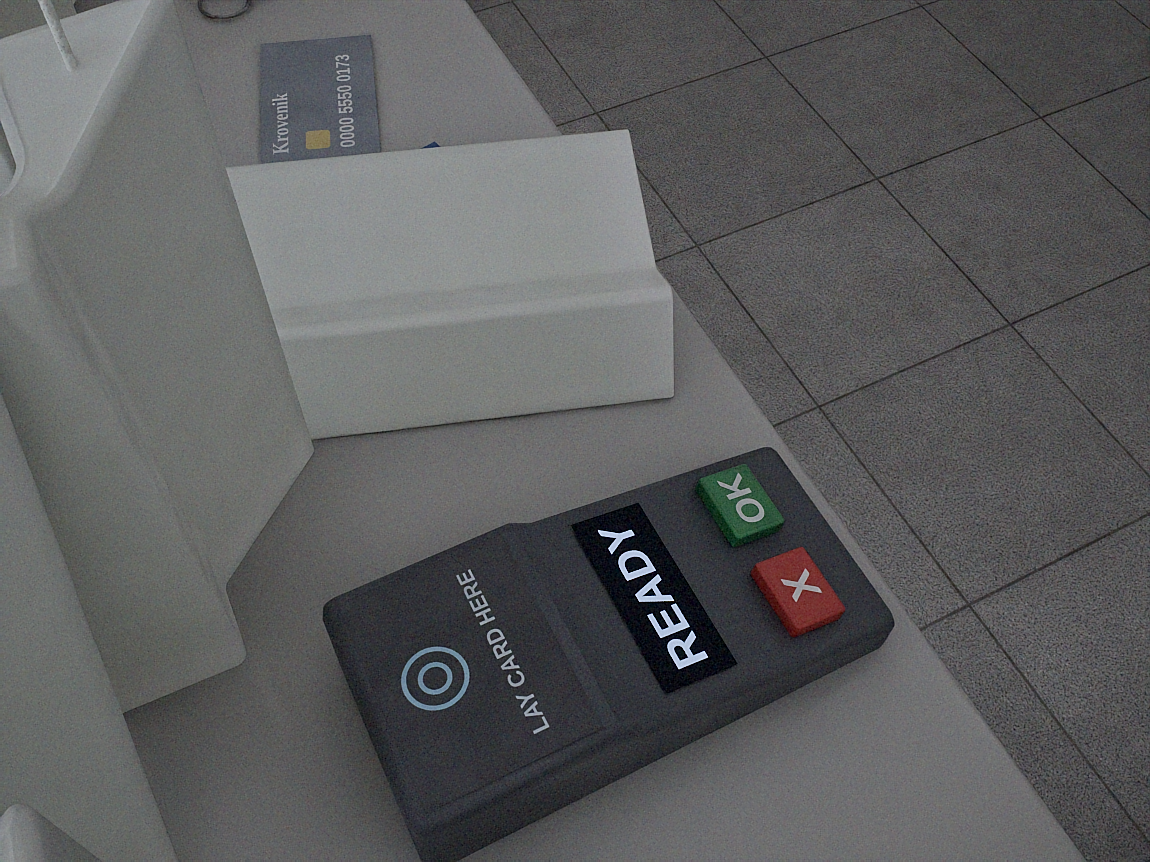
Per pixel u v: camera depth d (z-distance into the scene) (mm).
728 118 1907
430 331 418
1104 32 2051
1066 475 1522
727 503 384
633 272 447
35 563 250
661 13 2062
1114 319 1675
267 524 416
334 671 385
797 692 383
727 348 1634
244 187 456
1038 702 1344
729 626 361
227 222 325
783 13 2067
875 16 2066
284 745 370
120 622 333
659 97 1934
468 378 430
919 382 1605
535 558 360
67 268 268
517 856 352
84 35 267
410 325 416
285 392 394
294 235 449
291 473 420
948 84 1964
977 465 1529
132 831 309
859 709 380
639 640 352
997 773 369
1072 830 1262
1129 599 1421
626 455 435
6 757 255
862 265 1727
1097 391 1601
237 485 384
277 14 581
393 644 341
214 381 348
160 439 330
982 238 1762
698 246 1744
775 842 355
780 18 2059
